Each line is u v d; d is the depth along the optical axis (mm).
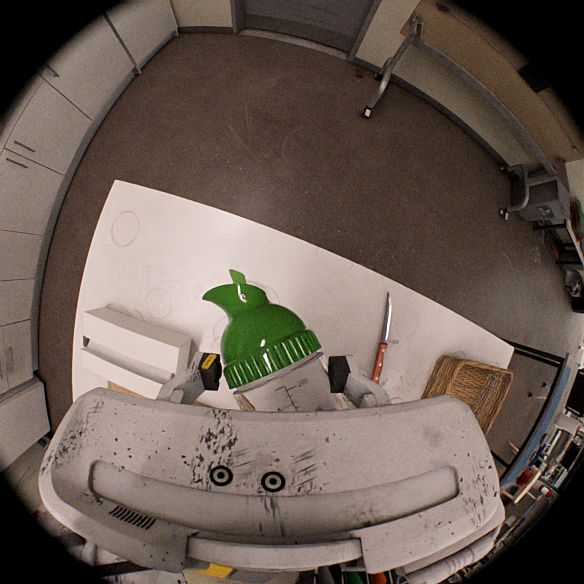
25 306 838
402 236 1197
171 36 884
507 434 1531
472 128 1102
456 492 50
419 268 1222
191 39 932
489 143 1118
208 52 971
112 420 72
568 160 520
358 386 119
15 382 735
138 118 992
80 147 908
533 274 1352
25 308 840
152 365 345
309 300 429
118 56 627
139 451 64
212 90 1021
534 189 985
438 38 486
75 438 56
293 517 52
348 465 68
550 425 680
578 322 1614
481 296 1288
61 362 1074
